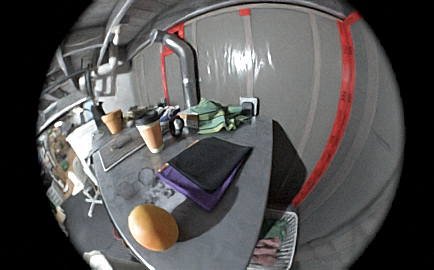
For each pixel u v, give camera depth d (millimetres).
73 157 1343
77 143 452
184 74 618
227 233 112
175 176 201
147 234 62
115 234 438
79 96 673
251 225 120
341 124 394
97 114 438
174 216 133
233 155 253
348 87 287
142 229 64
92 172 657
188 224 124
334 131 445
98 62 471
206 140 326
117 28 229
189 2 352
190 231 113
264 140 331
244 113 601
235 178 207
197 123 424
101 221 467
